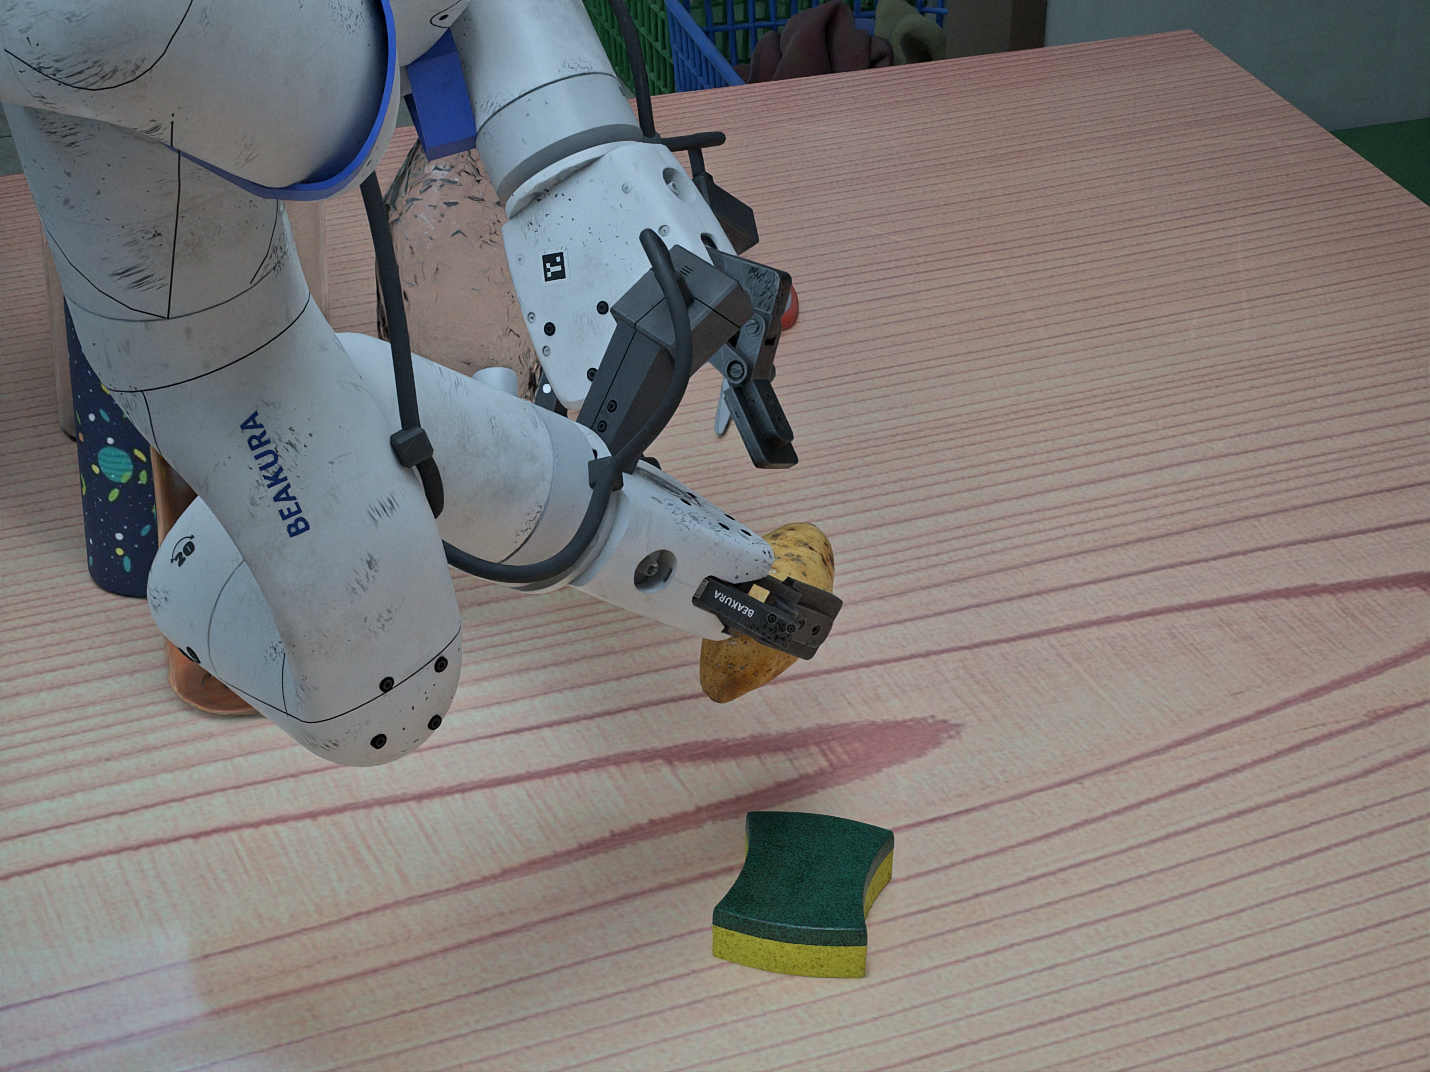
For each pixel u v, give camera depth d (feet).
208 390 3.788
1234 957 4.824
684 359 4.261
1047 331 6.633
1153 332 6.638
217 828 5.060
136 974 4.738
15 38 3.113
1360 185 7.305
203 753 5.240
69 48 3.097
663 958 4.794
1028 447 6.198
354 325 6.596
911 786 5.196
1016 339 6.598
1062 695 5.439
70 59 3.105
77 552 5.786
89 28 3.088
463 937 4.829
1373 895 4.965
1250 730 5.358
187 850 5.008
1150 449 6.200
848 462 6.132
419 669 3.997
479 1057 4.588
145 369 3.775
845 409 6.319
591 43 5.019
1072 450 6.190
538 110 4.940
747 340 4.863
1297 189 7.280
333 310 6.654
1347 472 6.135
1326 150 7.476
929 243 6.993
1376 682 5.494
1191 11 9.094
